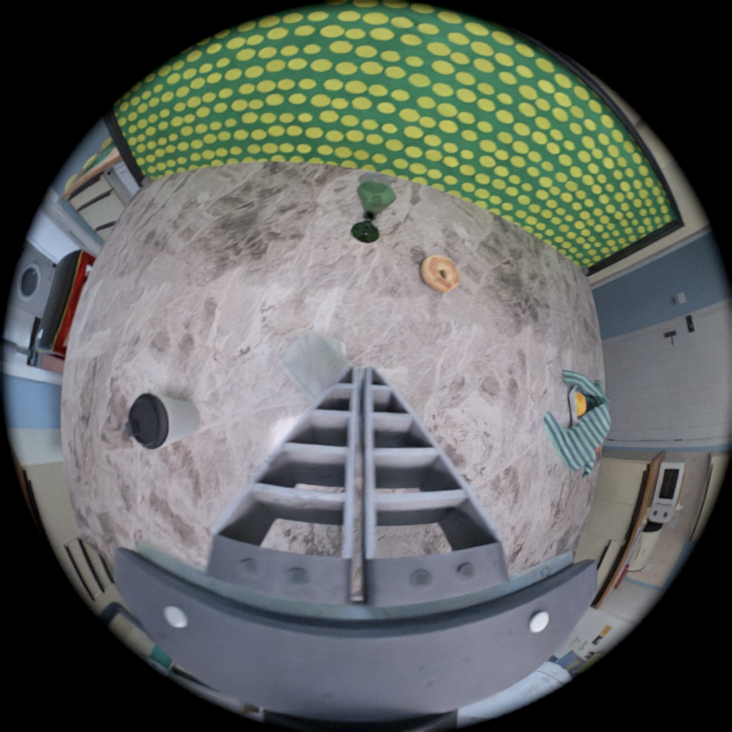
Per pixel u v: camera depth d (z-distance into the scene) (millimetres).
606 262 567
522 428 497
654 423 901
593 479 554
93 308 308
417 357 464
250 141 381
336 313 443
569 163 296
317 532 374
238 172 446
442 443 449
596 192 330
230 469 361
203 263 400
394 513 62
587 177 302
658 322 908
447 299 499
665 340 838
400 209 517
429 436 73
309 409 80
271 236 439
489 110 253
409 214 520
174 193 397
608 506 866
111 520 244
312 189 478
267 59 126
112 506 257
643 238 342
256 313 412
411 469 74
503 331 522
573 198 405
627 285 1237
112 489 269
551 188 414
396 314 468
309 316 432
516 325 536
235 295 407
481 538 50
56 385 504
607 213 374
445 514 66
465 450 457
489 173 454
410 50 132
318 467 73
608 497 899
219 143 355
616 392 1400
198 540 314
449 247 527
